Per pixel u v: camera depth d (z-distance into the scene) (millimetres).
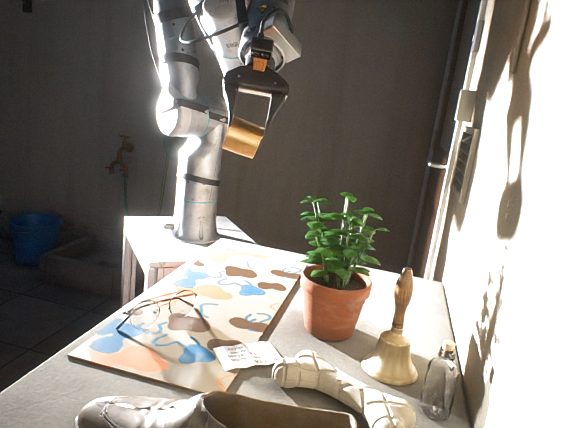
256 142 883
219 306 828
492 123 855
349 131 2519
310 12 2446
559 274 411
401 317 679
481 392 595
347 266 760
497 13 1026
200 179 1381
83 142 2902
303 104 2547
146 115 2770
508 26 868
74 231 3044
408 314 904
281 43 964
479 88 1095
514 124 682
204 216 1417
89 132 2879
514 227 584
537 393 411
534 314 456
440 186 1612
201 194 1395
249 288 919
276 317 822
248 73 943
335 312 742
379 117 2469
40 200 3059
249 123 893
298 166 2620
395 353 675
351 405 589
